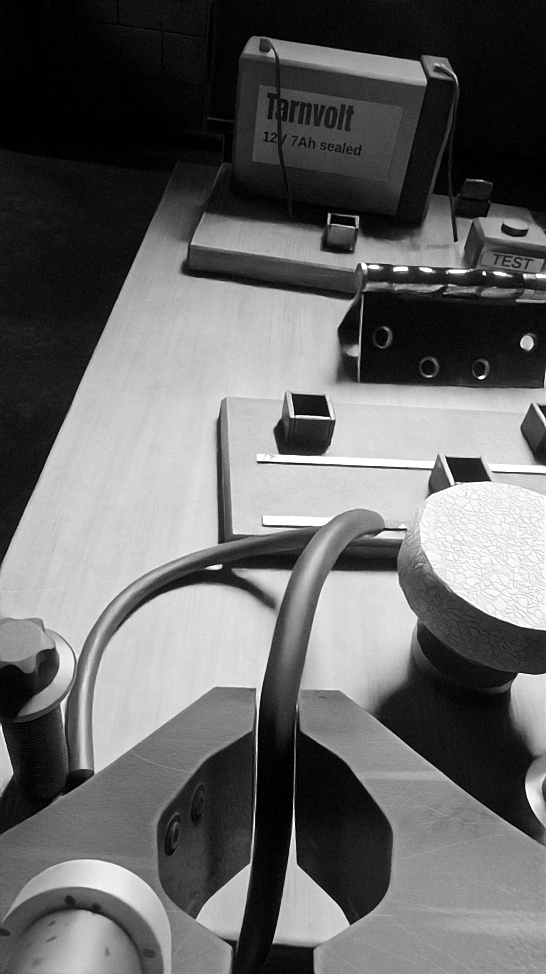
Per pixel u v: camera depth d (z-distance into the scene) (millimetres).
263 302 457
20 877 84
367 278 384
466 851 91
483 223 485
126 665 250
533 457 348
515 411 398
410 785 108
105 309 2143
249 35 792
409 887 84
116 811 99
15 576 273
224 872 122
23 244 2392
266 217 514
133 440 341
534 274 403
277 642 142
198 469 331
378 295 393
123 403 361
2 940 65
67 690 177
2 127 3191
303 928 196
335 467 325
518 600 211
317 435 330
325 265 468
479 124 841
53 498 306
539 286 400
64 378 1860
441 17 772
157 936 65
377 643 270
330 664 261
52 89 3411
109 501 309
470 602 208
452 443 349
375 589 290
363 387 398
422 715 249
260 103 494
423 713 250
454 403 397
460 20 773
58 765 206
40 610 263
